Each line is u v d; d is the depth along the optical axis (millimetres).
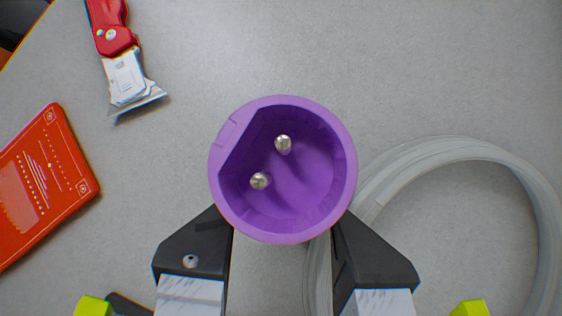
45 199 252
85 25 270
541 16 265
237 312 258
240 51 267
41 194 252
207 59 267
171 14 269
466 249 258
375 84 264
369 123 263
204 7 269
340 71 265
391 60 265
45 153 253
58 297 260
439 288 257
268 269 260
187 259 106
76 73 268
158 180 263
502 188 259
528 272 256
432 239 259
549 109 262
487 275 257
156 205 263
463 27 265
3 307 260
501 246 257
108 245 262
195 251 114
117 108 255
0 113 268
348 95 264
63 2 272
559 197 258
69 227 263
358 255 124
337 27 266
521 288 255
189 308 101
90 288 260
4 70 270
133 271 261
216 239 123
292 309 258
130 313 250
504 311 255
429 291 257
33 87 268
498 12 266
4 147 267
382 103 264
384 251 128
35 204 252
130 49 253
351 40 266
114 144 265
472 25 266
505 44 265
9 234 251
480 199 259
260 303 258
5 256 250
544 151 260
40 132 254
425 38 265
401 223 260
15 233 251
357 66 265
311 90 265
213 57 267
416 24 266
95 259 261
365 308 105
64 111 267
